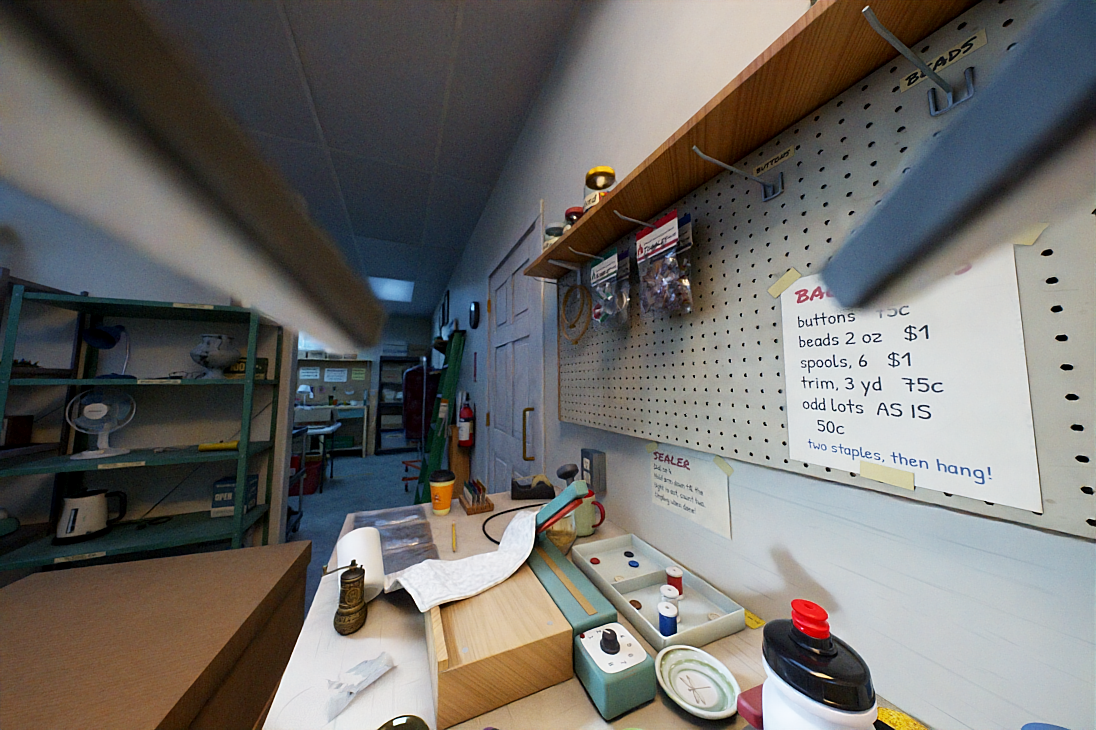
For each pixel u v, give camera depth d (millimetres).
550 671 416
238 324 2141
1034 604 308
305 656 464
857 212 408
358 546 591
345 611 504
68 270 1867
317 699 400
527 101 1586
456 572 554
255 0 1163
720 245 584
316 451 5434
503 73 1442
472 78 1465
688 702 385
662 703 393
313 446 5667
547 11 1202
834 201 430
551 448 1288
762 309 512
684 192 656
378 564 584
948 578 357
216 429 2049
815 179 451
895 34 359
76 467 1503
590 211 749
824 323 435
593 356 957
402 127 1742
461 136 1808
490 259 2303
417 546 775
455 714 369
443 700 366
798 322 464
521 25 1249
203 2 1168
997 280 310
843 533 441
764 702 263
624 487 868
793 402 466
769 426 496
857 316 404
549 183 1393
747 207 541
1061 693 295
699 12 693
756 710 313
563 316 1066
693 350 678
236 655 998
